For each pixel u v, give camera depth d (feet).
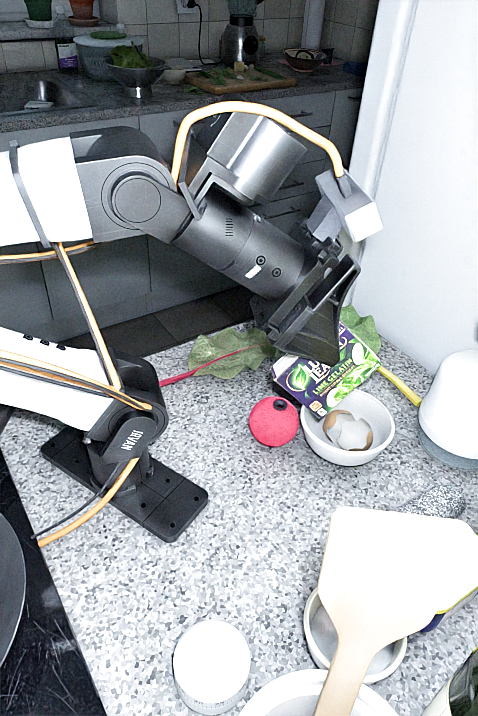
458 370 1.927
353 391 2.146
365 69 7.533
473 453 1.947
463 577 1.538
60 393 1.523
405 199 2.349
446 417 1.943
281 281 1.451
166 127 6.211
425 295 2.430
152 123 6.090
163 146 6.324
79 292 1.427
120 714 1.378
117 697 1.408
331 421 2.052
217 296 8.366
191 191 1.255
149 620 1.565
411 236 2.388
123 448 1.670
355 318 2.735
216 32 7.829
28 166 1.127
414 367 2.528
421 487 1.984
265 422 1.989
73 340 7.346
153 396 1.641
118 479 1.714
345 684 0.949
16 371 1.342
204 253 1.378
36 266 6.289
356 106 7.616
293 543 1.781
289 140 1.239
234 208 1.360
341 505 1.906
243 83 6.483
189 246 1.364
